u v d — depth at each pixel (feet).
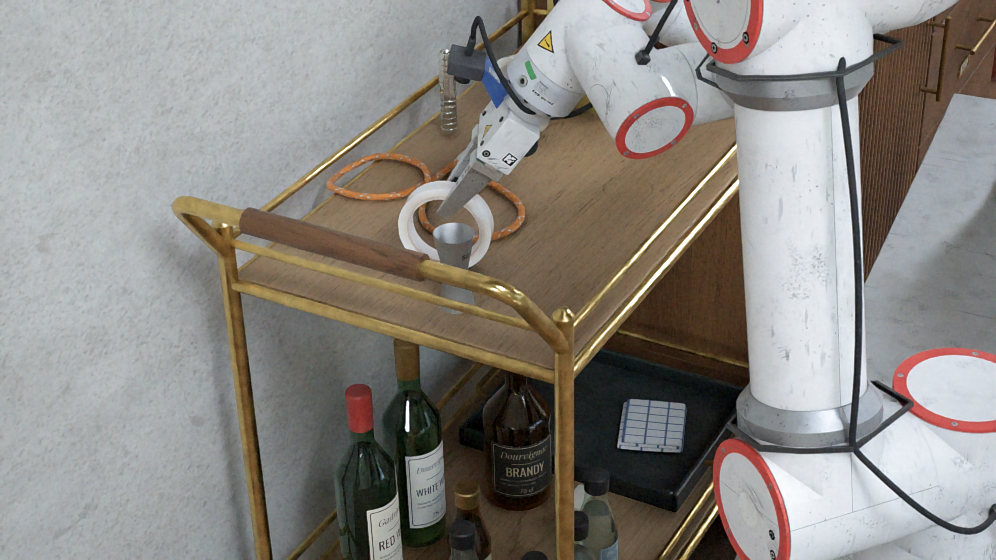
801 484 4.340
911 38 8.285
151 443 6.228
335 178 6.715
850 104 4.082
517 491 7.328
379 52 6.997
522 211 6.366
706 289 8.219
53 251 5.495
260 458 6.496
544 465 7.319
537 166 6.723
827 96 3.993
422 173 6.696
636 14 5.378
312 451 7.288
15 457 5.571
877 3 3.977
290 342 6.919
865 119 7.878
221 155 6.188
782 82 3.975
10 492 5.590
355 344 7.399
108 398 5.936
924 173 7.073
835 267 4.182
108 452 6.010
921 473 4.442
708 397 8.053
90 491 5.971
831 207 4.126
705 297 8.245
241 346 6.195
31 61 5.197
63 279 5.572
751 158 4.142
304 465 7.256
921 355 4.730
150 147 5.812
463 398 8.502
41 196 5.382
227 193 6.278
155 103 5.779
